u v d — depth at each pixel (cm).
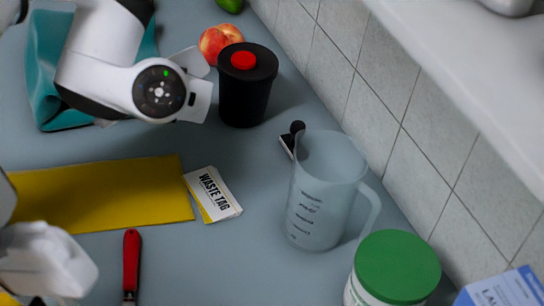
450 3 63.4
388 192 117.9
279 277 102.7
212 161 117.7
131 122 121.8
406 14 60.8
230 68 115.8
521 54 59.1
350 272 105.0
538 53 59.6
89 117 118.3
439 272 93.2
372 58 112.3
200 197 110.8
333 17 120.6
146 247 103.3
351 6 114.2
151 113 82.2
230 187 114.1
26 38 129.6
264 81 115.7
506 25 62.2
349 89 121.7
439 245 107.1
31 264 66.3
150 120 83.1
